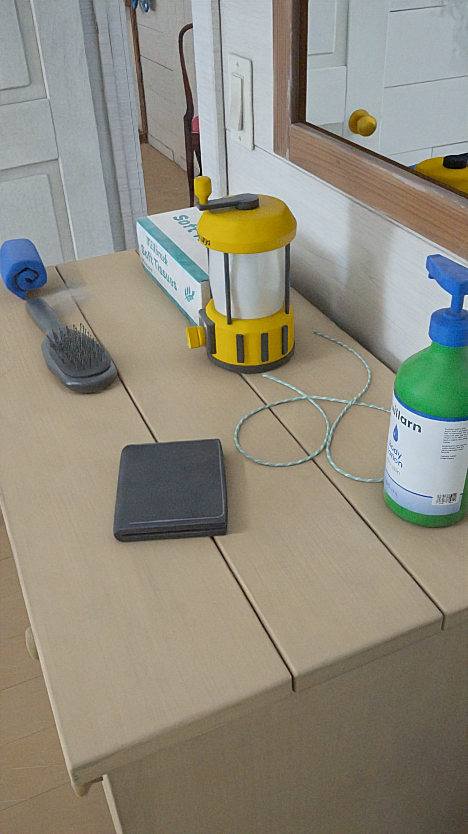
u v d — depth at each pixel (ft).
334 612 1.698
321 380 2.508
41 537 1.941
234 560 1.844
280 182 3.126
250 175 3.395
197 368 2.606
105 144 6.131
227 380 2.533
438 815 2.491
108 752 1.443
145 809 1.700
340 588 1.756
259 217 2.275
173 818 1.774
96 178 6.098
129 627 1.688
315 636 1.645
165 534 1.898
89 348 2.555
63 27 5.399
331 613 1.696
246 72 3.095
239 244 2.268
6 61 5.322
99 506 2.031
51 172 5.915
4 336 2.862
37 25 5.302
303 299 3.014
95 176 6.085
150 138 17.526
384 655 1.665
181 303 2.921
